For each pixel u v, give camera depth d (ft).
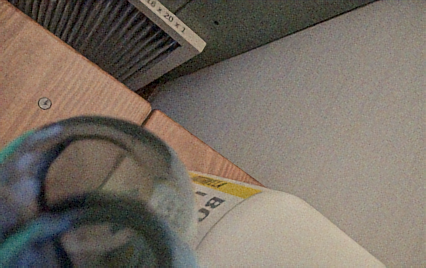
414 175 0.767
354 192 0.863
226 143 1.552
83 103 0.860
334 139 1.025
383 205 0.783
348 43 1.256
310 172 1.023
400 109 0.901
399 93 0.934
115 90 0.890
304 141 1.127
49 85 0.829
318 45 1.414
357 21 1.293
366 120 0.970
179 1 1.929
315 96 1.225
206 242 0.528
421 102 0.863
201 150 0.990
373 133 0.924
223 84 2.015
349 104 1.063
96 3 2.285
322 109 1.151
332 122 1.075
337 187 0.913
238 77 1.894
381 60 1.066
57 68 0.835
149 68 2.714
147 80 2.909
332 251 0.414
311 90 1.266
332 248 0.420
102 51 2.919
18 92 0.803
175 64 2.438
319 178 0.981
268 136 1.312
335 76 1.201
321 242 0.436
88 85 0.864
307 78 1.334
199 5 1.858
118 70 3.175
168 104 2.724
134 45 2.591
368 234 0.771
